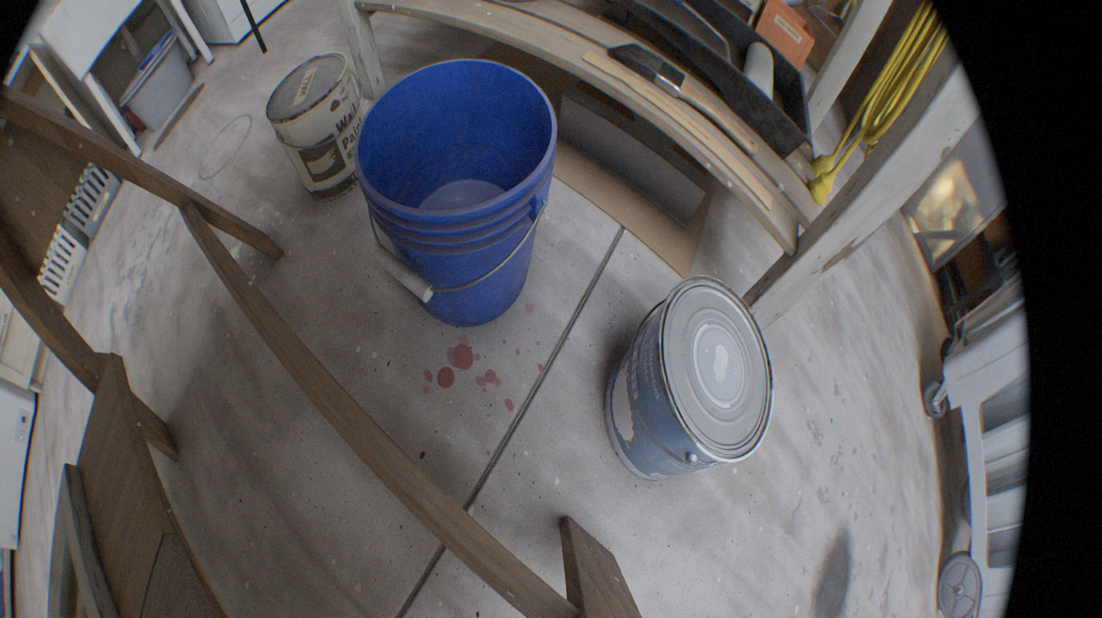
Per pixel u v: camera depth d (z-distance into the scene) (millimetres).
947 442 378
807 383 471
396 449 243
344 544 452
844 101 743
